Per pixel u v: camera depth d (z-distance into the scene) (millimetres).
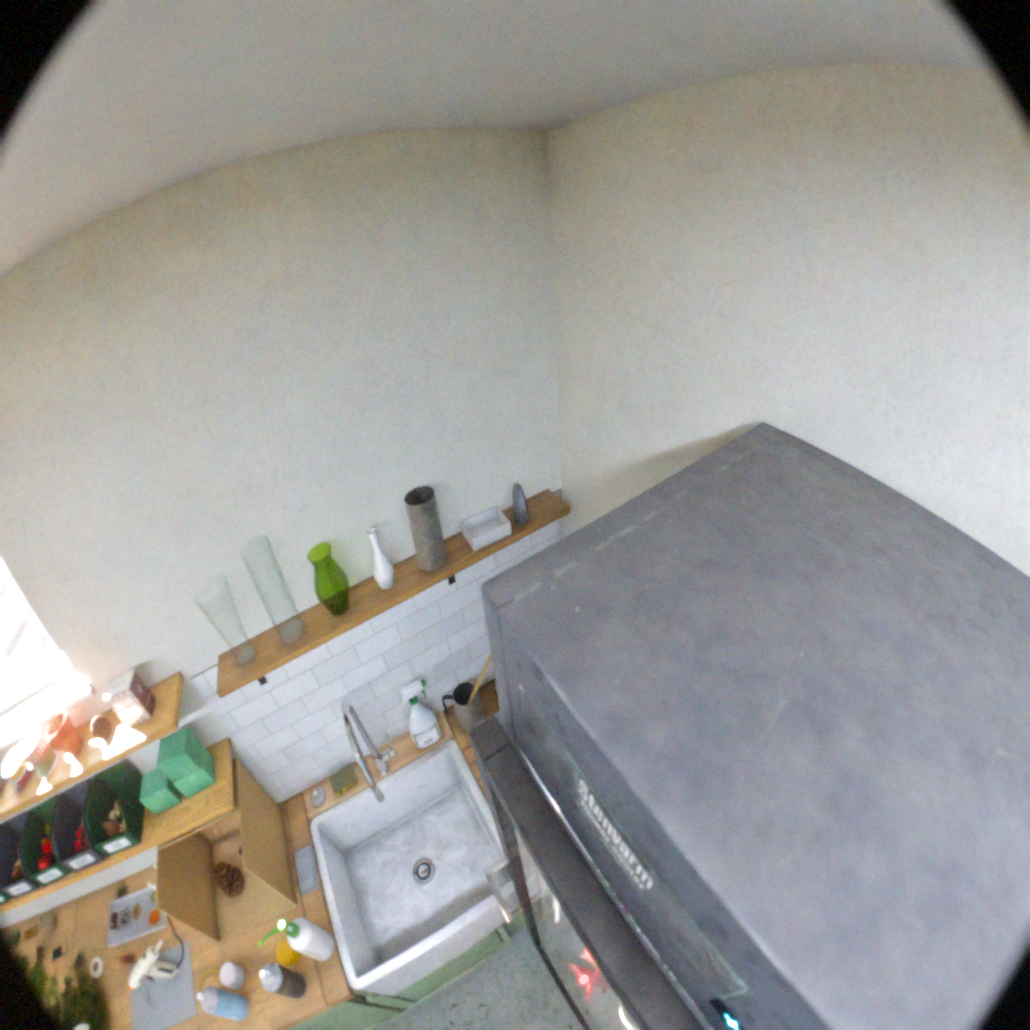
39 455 476
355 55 345
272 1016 684
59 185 253
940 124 232
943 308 323
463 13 307
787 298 533
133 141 287
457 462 1115
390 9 273
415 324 896
